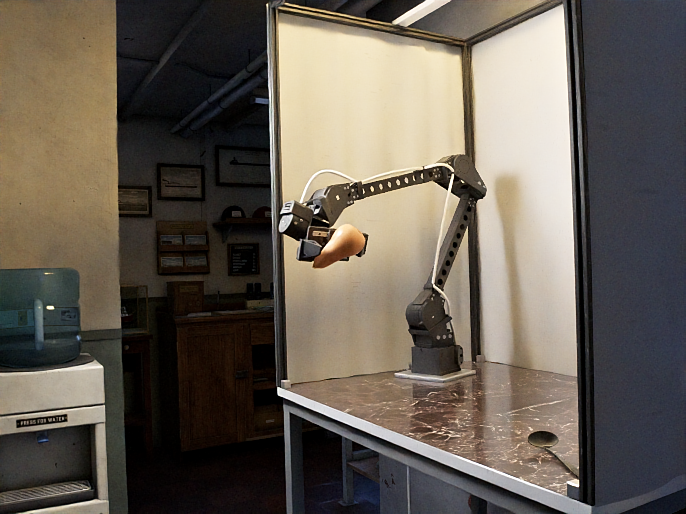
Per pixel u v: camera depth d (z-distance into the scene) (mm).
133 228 4120
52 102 1881
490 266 1777
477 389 1397
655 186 761
